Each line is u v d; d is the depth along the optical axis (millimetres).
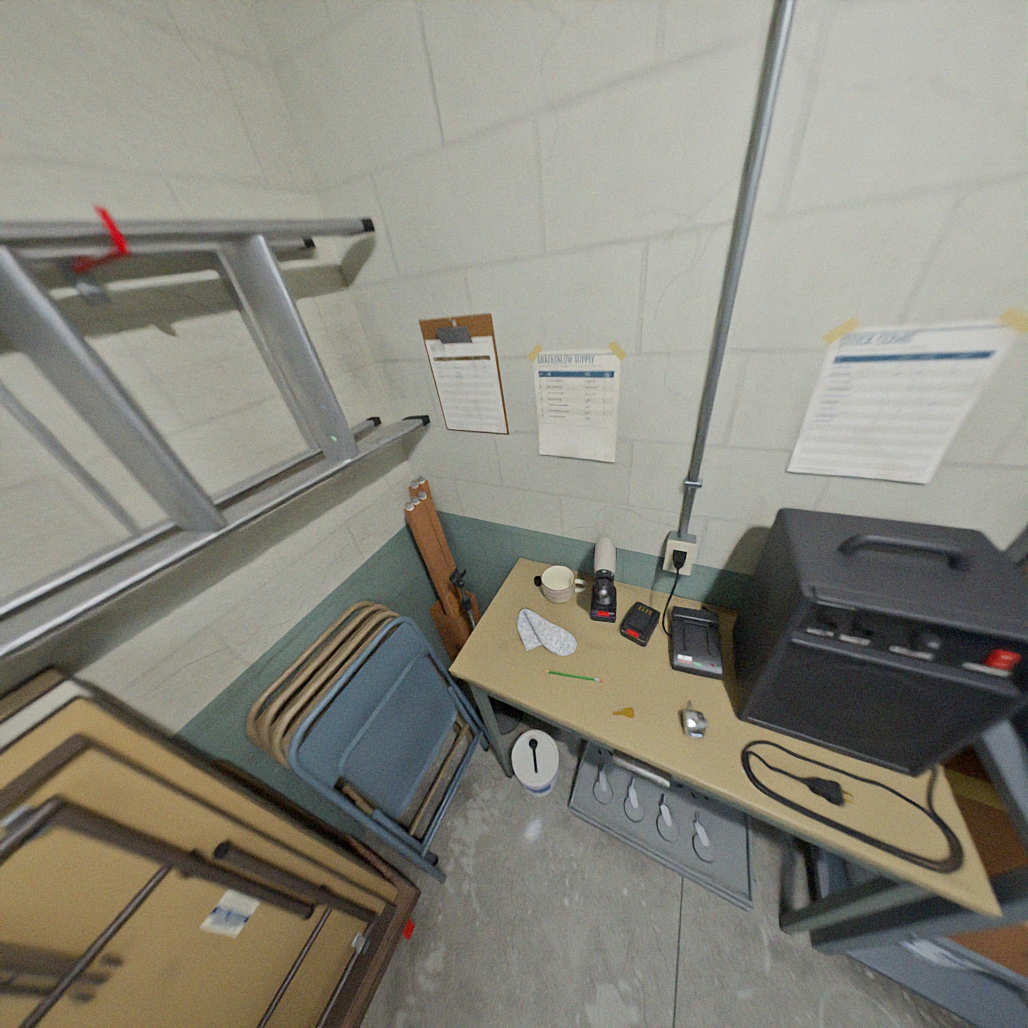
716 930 1081
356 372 1026
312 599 1010
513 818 1363
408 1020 1017
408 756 1126
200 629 773
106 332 586
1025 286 478
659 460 851
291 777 1038
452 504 1307
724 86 493
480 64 591
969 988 886
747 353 655
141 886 595
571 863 1241
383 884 1081
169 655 730
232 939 722
